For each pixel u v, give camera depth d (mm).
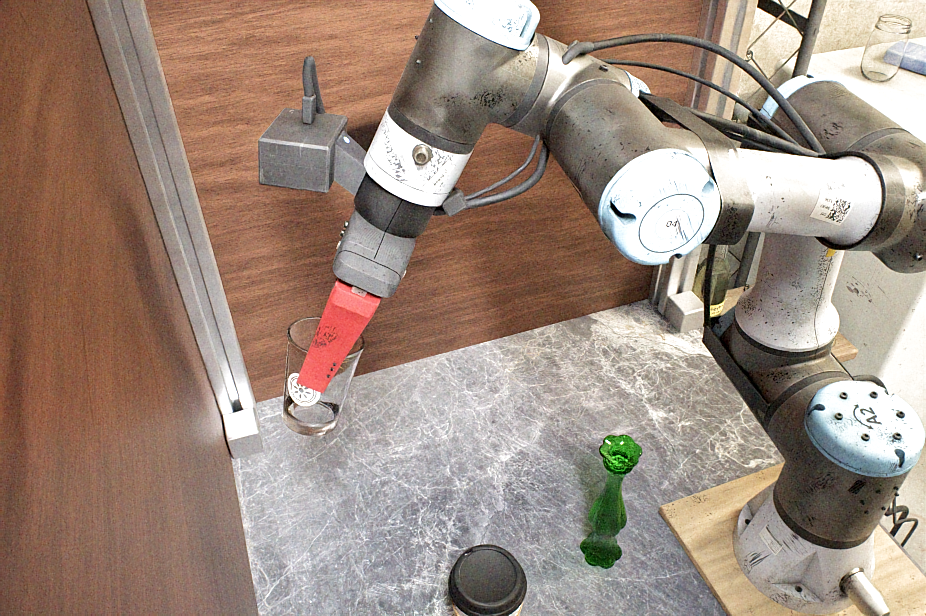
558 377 949
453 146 478
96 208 402
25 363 222
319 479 837
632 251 407
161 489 388
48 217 293
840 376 660
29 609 179
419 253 871
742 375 706
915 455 584
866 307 1643
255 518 800
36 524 198
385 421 900
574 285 993
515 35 442
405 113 470
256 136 715
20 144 277
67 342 276
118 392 343
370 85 724
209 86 671
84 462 259
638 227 397
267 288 827
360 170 506
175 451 467
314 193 775
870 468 585
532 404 916
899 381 1686
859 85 1624
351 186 512
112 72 598
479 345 996
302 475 842
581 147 435
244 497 820
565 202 900
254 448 859
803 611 695
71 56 439
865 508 616
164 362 517
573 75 473
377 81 724
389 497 818
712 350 755
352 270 489
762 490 745
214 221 755
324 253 825
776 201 439
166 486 405
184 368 625
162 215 688
